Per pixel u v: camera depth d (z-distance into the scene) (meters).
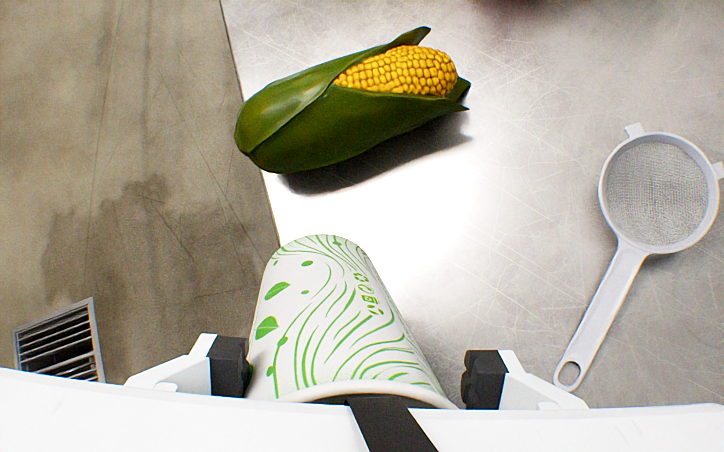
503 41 0.346
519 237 0.306
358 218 0.331
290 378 0.144
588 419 0.109
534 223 0.306
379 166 0.339
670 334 0.270
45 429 0.091
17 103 1.678
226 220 1.336
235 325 1.247
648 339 0.272
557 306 0.289
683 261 0.279
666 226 0.287
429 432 0.104
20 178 1.563
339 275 0.198
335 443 0.099
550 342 0.284
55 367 1.329
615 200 0.299
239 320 1.248
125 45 1.621
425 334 0.301
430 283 0.309
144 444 0.092
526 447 0.100
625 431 0.104
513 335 0.290
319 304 0.177
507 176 0.318
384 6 0.376
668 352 0.267
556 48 0.336
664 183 0.295
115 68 1.599
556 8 0.345
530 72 0.335
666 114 0.306
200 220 1.353
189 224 1.358
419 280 0.311
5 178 1.582
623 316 0.279
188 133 1.447
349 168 0.343
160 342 1.277
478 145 0.328
